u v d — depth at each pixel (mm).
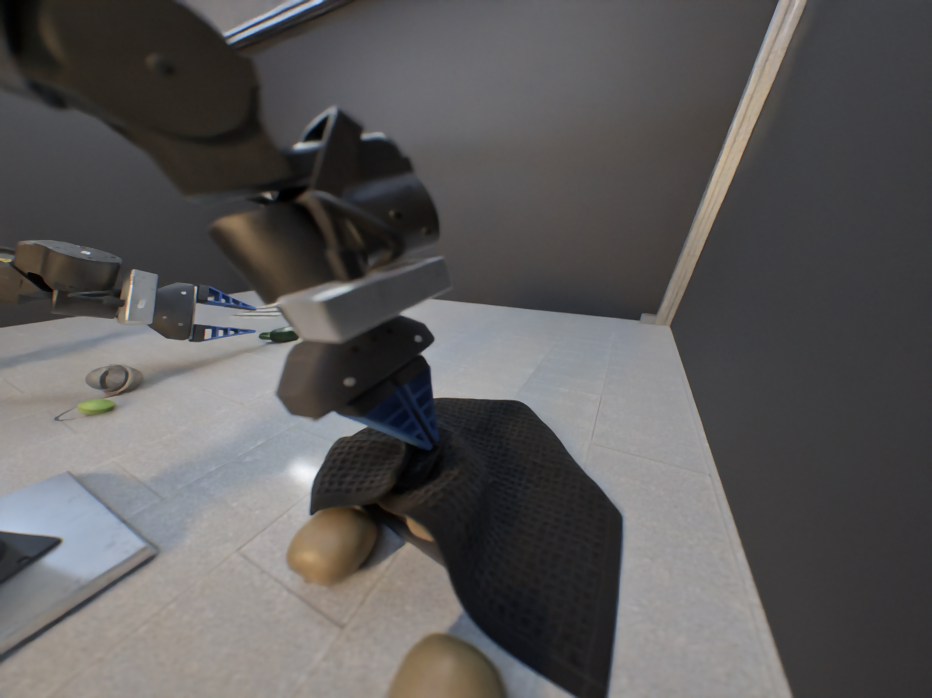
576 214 691
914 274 142
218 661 151
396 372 206
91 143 730
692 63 509
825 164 247
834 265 199
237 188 130
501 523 219
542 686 142
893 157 177
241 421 344
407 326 205
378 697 139
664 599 176
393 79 722
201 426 335
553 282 788
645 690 141
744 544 204
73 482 245
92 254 367
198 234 954
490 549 196
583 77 576
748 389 260
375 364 180
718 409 307
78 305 372
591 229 692
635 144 589
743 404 261
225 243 142
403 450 208
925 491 112
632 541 209
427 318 763
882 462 130
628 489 252
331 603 174
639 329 674
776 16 435
